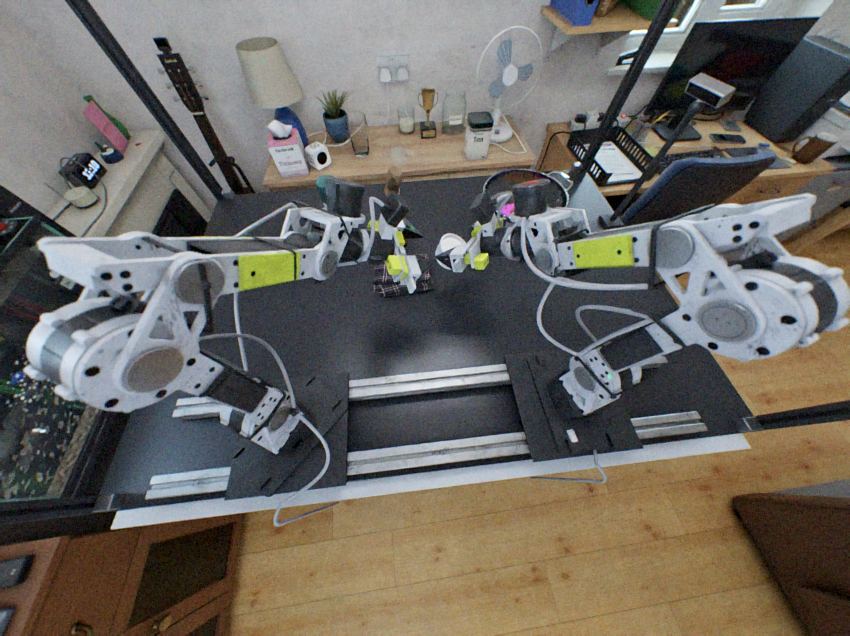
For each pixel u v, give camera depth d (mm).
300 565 1128
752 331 232
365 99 1241
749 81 1188
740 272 240
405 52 1121
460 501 1232
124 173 1044
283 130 1027
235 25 995
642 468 1290
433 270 823
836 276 217
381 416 614
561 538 1164
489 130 1074
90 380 199
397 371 666
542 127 1453
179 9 946
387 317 743
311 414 563
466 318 739
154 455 579
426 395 637
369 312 751
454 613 1054
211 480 526
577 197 985
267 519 1206
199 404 598
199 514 530
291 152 1043
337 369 670
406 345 701
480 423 605
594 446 529
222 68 1089
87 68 1039
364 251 484
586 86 1315
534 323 729
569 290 781
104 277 186
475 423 605
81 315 212
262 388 372
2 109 867
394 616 1051
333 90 1170
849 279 1827
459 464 565
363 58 1120
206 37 1011
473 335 713
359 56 1113
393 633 1028
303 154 1086
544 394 579
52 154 982
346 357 686
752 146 1308
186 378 268
